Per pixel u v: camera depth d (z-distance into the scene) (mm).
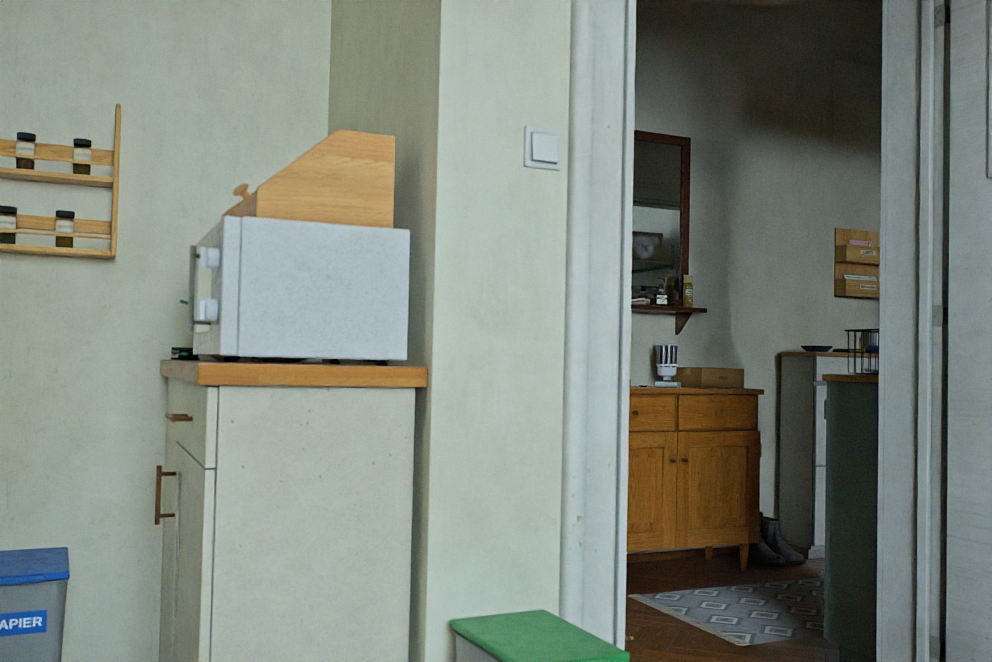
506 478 1862
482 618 1772
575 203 1908
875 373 2818
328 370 1741
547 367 1904
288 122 2629
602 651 1585
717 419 4105
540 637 1658
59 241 2330
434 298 1808
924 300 2352
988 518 2164
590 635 1677
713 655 2963
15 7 2356
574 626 1732
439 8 1836
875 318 5001
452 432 1818
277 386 1722
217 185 2547
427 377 1829
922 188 2369
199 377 1648
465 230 1837
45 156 2369
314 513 1746
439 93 1821
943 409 2314
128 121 2459
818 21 4881
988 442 2171
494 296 1860
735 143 4647
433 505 1799
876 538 2740
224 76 2561
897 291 2447
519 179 1887
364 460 1786
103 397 2421
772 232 4731
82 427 2399
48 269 2375
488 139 1861
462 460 1825
